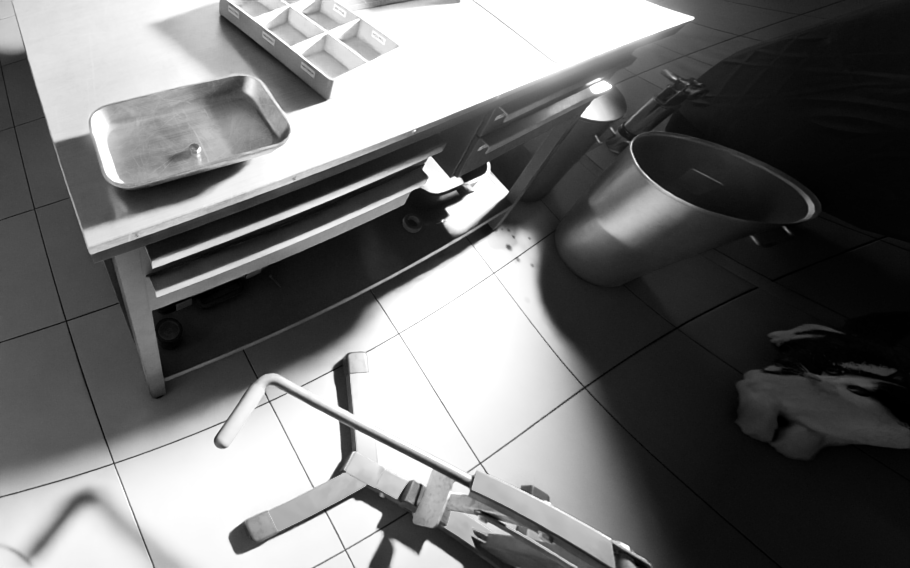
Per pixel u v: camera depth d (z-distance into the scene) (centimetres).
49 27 85.8
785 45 130.0
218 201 58.7
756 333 119.6
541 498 93.3
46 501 105.8
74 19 87.0
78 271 152.0
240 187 59.9
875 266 133.0
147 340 89.9
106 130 65.4
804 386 103.7
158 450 114.8
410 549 92.2
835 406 99.9
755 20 231.4
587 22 83.4
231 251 73.9
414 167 82.2
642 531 92.3
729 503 95.8
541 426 106.7
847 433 99.8
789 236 100.1
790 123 129.1
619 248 118.3
